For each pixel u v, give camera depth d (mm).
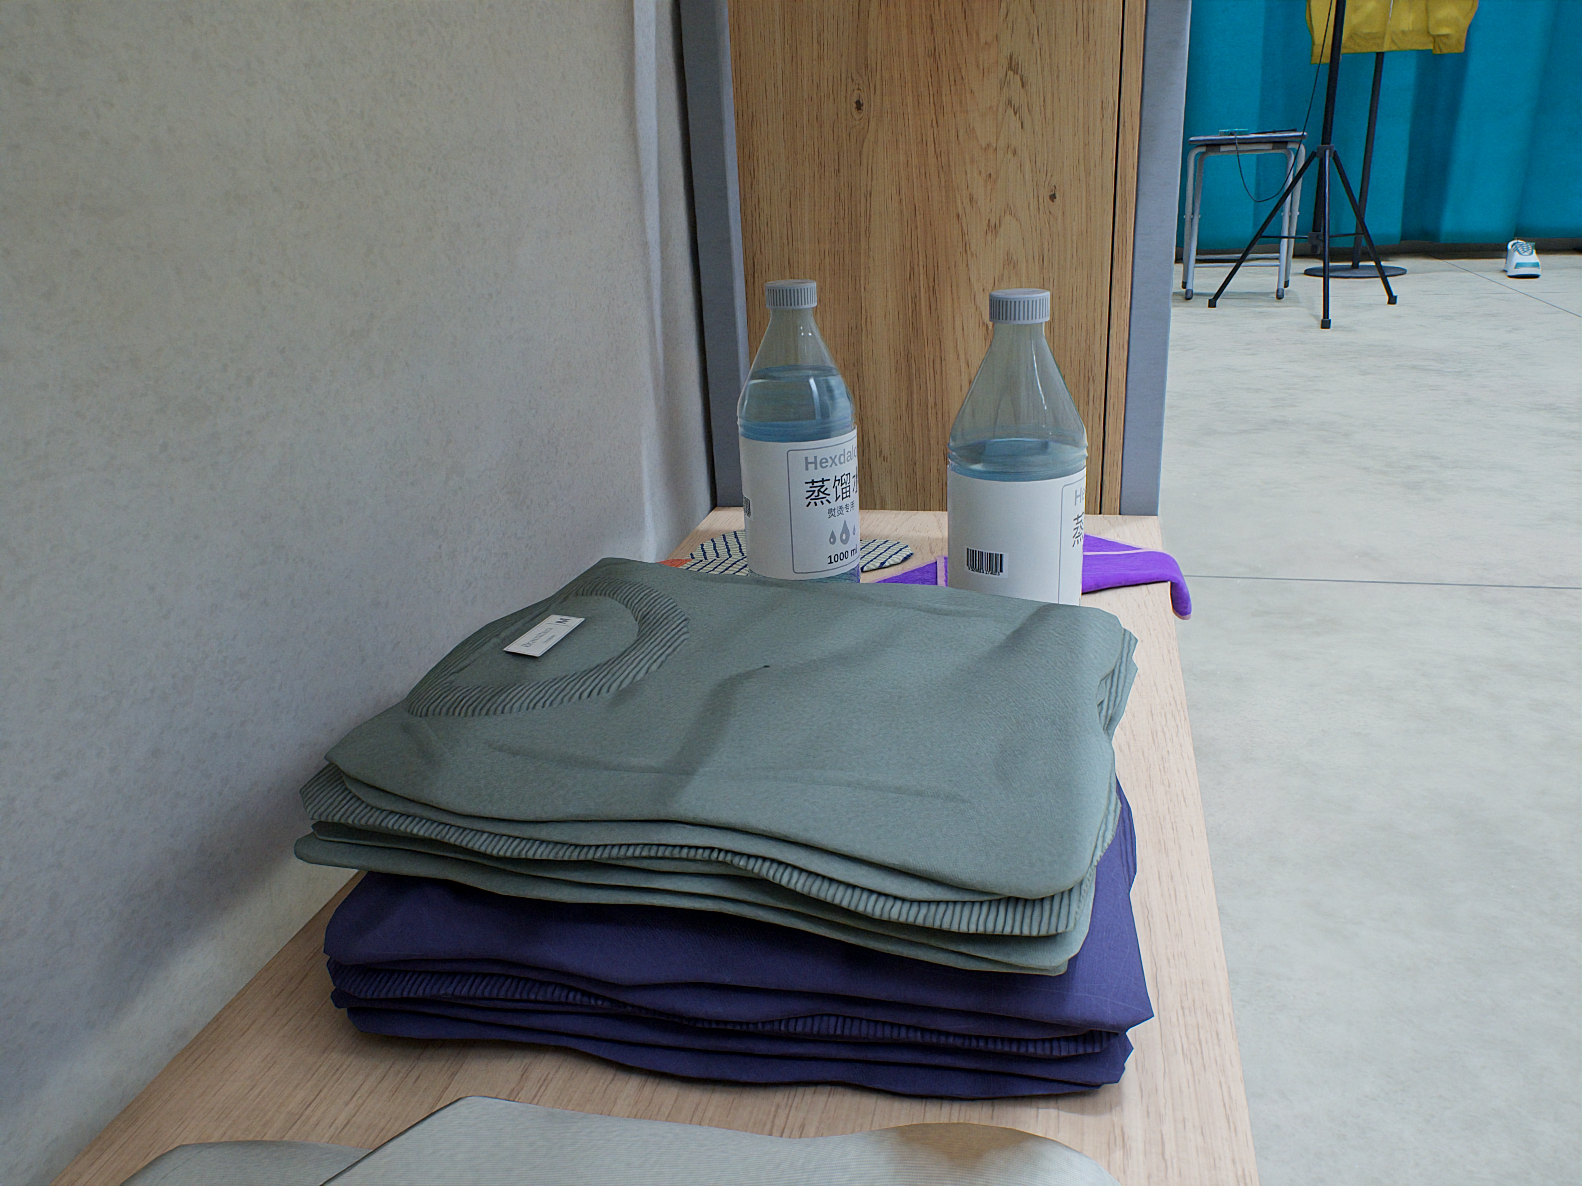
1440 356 2674
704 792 469
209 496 581
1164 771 681
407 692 761
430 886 498
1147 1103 452
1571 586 1384
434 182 768
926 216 1186
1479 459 1892
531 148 898
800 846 450
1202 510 1716
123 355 526
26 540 481
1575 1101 675
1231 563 1508
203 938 589
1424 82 4249
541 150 914
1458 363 2593
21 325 475
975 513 724
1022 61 1116
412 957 477
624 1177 365
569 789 479
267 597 626
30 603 484
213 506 584
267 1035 511
